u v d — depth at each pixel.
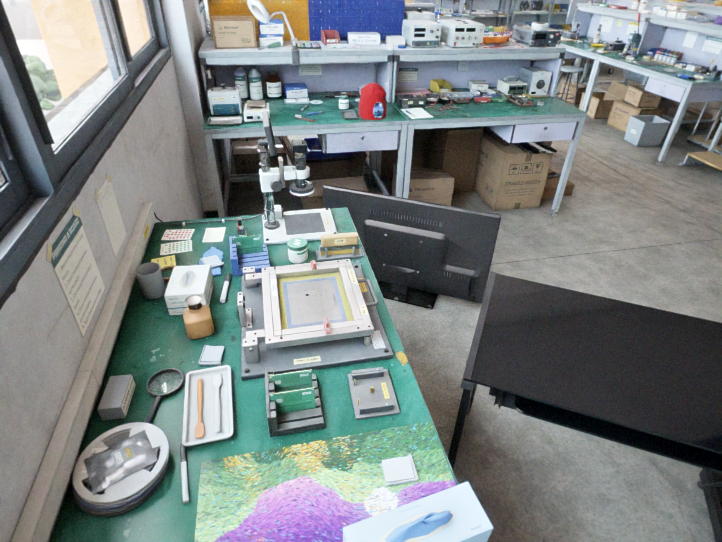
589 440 1.913
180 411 1.078
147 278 1.368
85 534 0.848
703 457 1.107
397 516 0.778
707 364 1.265
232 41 2.883
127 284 1.357
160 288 1.412
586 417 1.195
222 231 1.768
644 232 3.392
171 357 1.219
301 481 0.940
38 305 0.909
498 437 1.914
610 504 1.690
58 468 0.857
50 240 0.985
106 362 1.137
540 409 1.212
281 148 3.797
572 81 6.770
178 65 2.706
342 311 1.306
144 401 1.099
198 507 0.891
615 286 2.821
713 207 3.768
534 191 3.595
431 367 2.230
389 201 2.411
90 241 1.198
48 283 0.957
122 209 1.484
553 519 1.640
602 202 3.794
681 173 4.357
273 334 1.196
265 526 0.865
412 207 2.385
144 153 1.826
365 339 1.242
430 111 3.053
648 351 1.302
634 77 6.171
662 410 1.132
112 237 1.360
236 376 1.171
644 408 1.136
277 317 1.249
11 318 0.813
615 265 3.015
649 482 1.765
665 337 1.352
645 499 1.709
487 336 1.337
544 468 1.803
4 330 0.789
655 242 3.275
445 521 0.767
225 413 1.073
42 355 0.904
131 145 1.659
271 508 0.893
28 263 0.887
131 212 1.576
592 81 5.307
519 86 3.369
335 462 0.977
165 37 2.553
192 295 1.261
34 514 0.779
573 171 4.332
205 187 3.156
